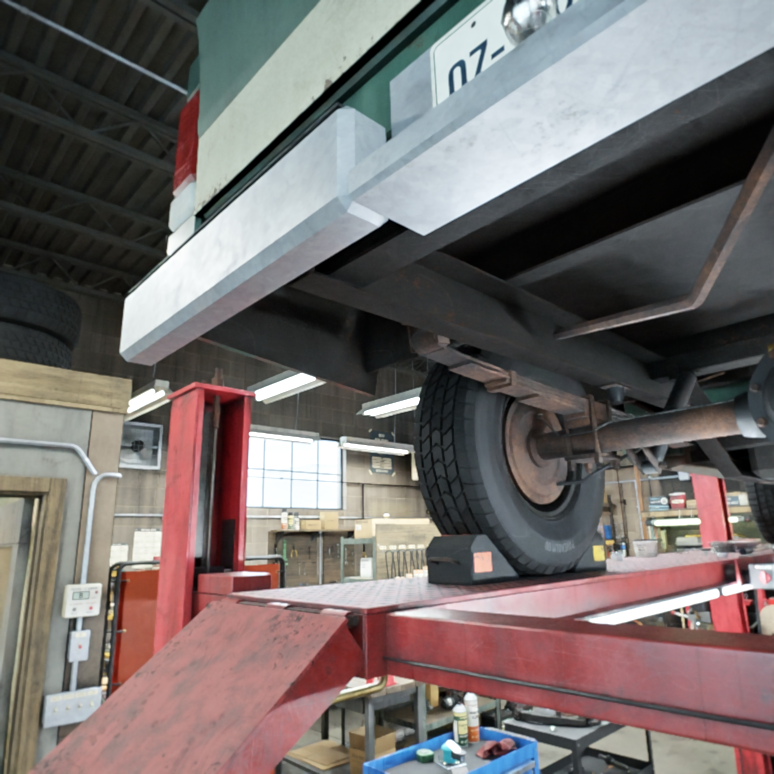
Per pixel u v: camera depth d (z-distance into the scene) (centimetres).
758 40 41.4
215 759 78.3
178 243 119.7
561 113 48.4
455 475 145.4
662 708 64.3
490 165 55.0
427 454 152.7
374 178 57.2
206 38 119.9
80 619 242.1
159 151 413.3
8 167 424.5
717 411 131.4
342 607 102.0
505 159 54.1
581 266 136.5
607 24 40.0
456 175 56.4
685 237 124.2
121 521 593.4
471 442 144.0
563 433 160.4
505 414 164.0
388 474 866.6
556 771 348.5
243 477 170.2
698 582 196.9
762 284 149.0
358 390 152.0
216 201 110.0
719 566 213.6
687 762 468.7
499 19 57.5
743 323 174.6
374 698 399.2
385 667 97.7
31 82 342.7
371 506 830.4
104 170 426.5
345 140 63.4
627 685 68.4
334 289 90.5
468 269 114.6
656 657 66.5
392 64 75.4
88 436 261.9
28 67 327.0
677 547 649.1
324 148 65.1
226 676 96.7
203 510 174.5
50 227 506.6
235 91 106.6
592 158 63.7
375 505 836.0
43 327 274.3
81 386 263.0
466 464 143.3
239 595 128.5
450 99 50.4
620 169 100.4
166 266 97.8
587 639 73.0
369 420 863.4
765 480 227.8
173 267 95.2
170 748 85.8
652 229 103.2
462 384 151.0
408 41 74.5
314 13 88.7
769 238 125.4
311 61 87.0
